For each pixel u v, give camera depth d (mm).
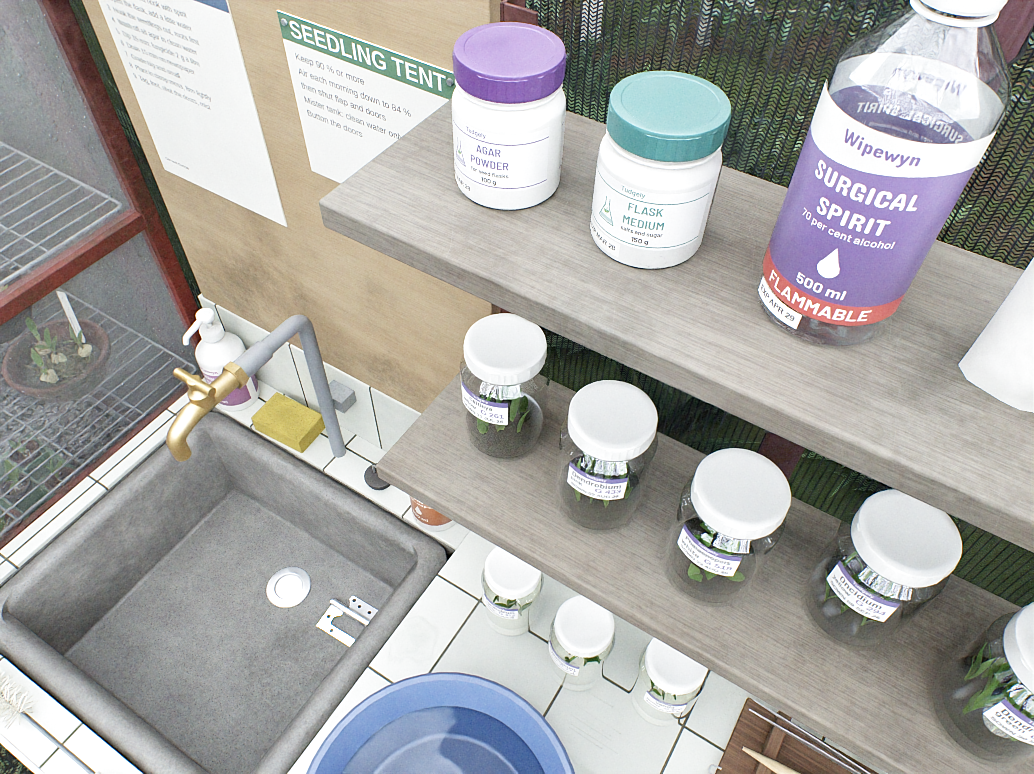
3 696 953
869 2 545
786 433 402
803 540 682
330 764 850
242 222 993
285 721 1131
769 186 510
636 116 398
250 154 879
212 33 775
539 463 728
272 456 1208
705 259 463
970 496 364
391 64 672
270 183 895
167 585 1261
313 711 968
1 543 1182
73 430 1907
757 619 635
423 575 1086
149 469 1188
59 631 1154
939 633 631
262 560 1292
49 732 947
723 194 503
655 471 725
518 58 434
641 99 409
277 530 1328
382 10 641
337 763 860
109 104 1007
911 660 617
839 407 393
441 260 463
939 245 475
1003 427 387
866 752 578
